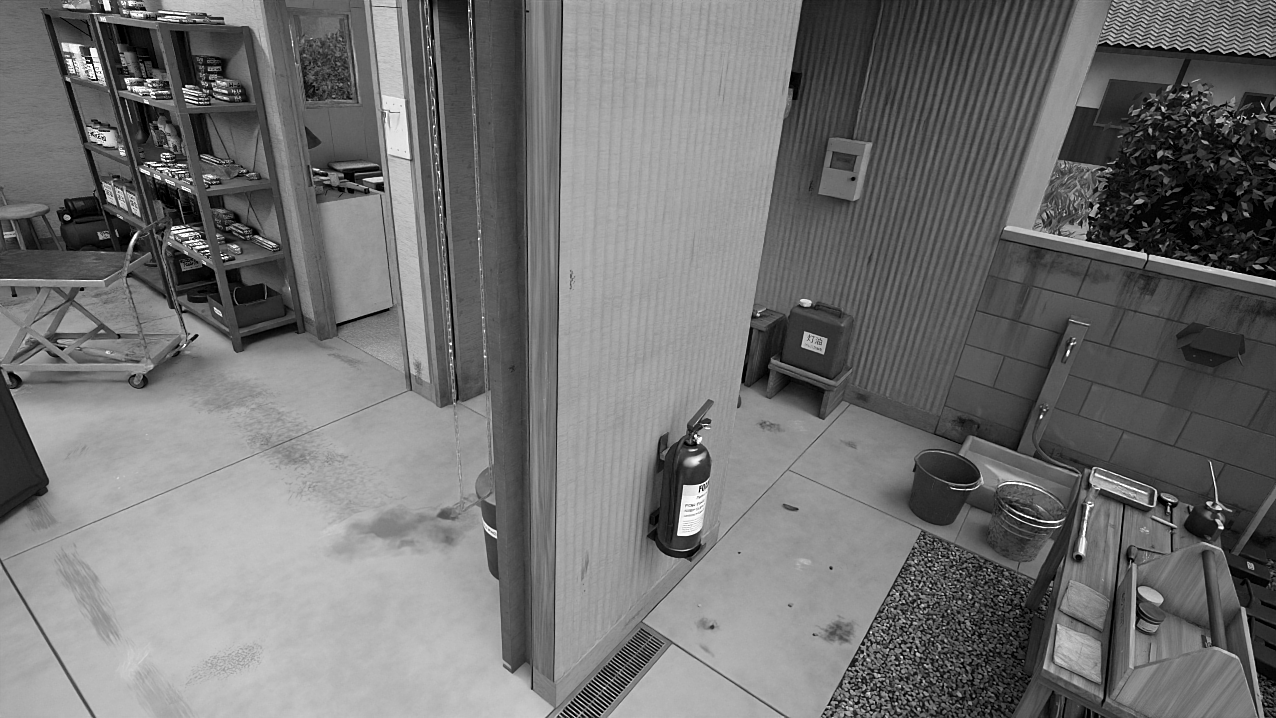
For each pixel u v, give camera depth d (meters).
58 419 3.204
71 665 2.043
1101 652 1.611
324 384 3.689
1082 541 1.946
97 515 2.639
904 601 2.547
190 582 2.373
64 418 3.215
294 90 3.535
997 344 3.325
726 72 1.636
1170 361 2.907
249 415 3.359
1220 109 4.579
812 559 2.719
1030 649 2.357
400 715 1.983
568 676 2.034
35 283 3.158
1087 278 2.993
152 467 2.933
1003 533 2.781
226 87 3.579
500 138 1.367
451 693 2.061
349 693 2.035
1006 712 2.144
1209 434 2.909
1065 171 12.877
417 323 3.424
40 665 2.035
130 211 4.410
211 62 3.646
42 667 2.029
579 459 1.686
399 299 3.435
